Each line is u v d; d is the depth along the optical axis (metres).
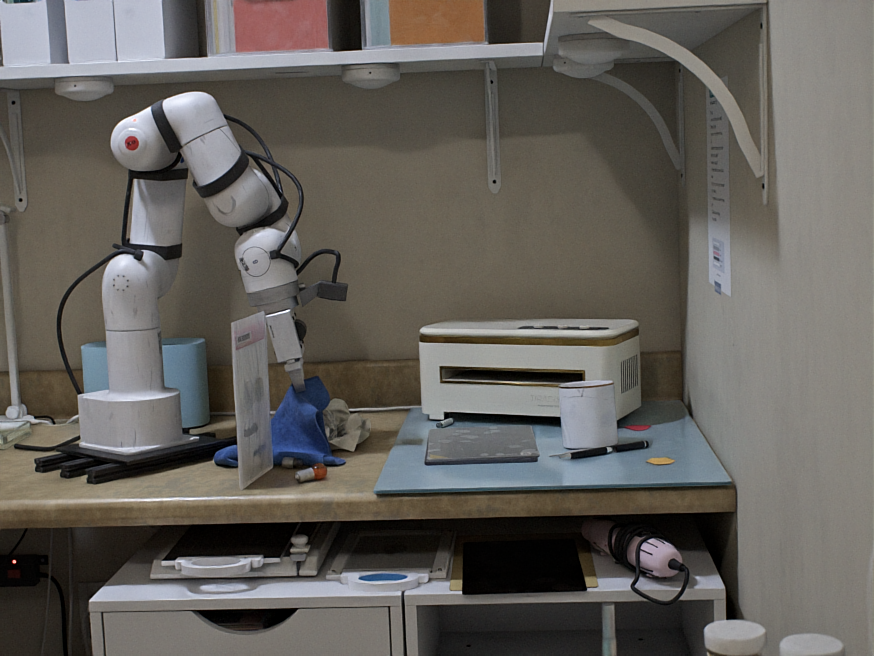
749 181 1.635
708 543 2.136
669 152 2.294
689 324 2.296
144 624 1.833
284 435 2.080
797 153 1.342
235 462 2.034
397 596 1.805
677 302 2.435
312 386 2.081
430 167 2.432
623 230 2.425
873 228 1.057
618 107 2.400
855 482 1.143
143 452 2.039
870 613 0.691
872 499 1.087
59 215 2.481
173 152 2.028
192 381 2.348
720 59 1.841
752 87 1.592
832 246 1.201
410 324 2.467
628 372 2.231
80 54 2.176
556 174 2.420
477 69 2.402
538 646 2.136
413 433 2.210
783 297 1.440
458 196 2.435
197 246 2.473
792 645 1.020
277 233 2.036
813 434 1.308
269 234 2.024
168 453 2.038
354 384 2.465
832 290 1.206
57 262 2.492
